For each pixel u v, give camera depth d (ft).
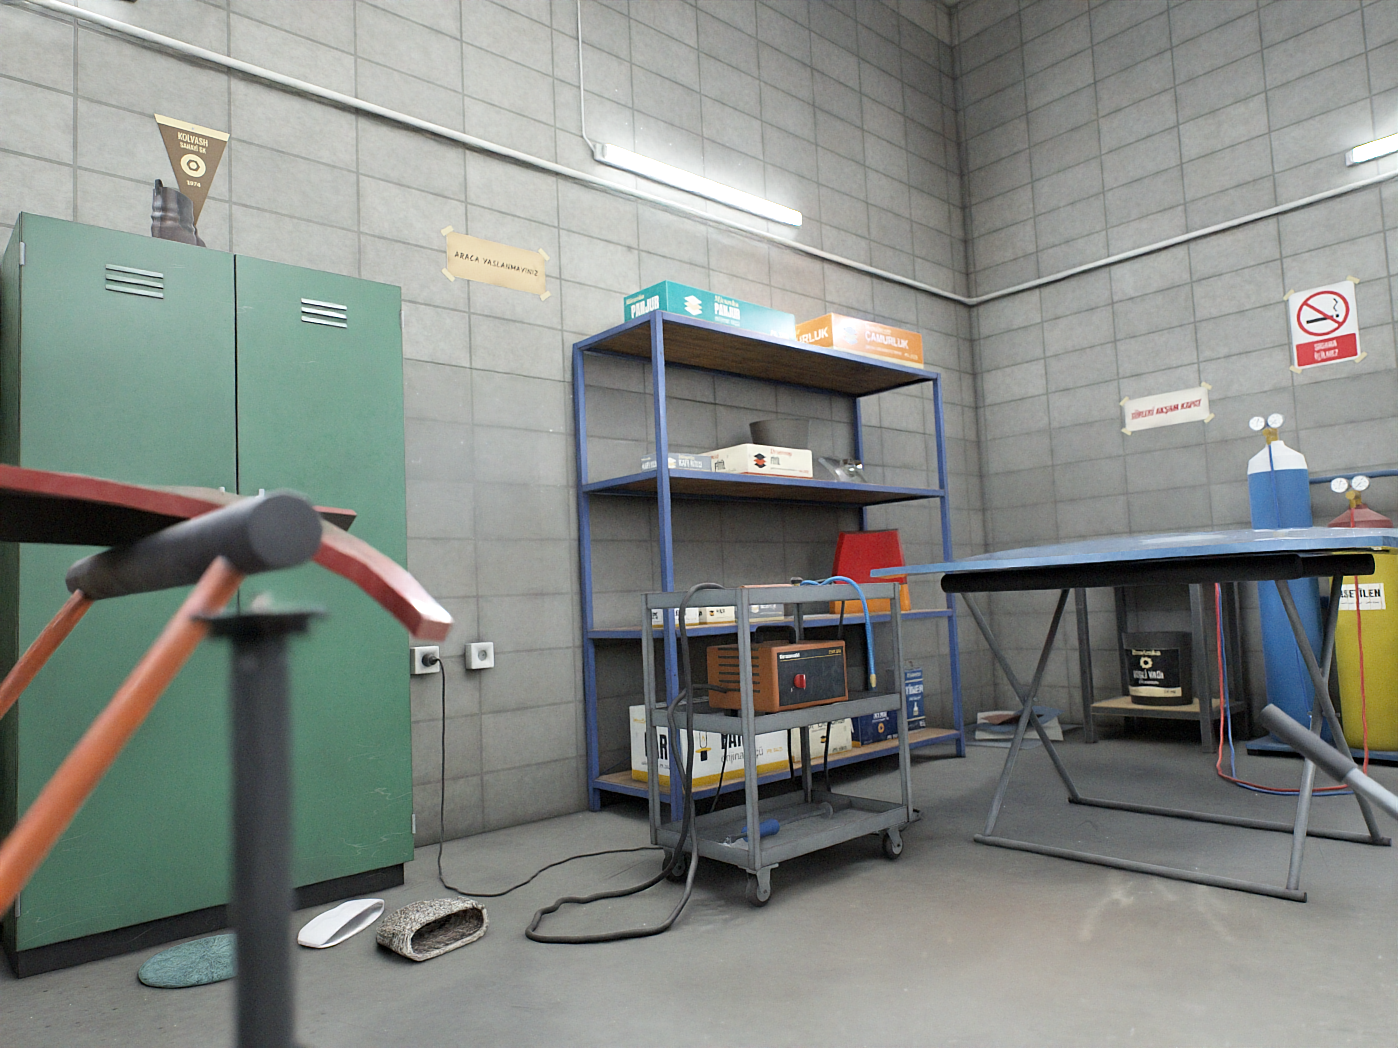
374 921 7.559
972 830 9.554
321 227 9.736
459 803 10.219
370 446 8.530
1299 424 13.887
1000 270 17.593
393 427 8.692
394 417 8.707
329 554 2.818
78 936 6.771
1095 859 8.192
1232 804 10.152
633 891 7.881
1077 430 16.430
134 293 7.349
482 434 10.788
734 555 13.313
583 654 11.461
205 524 2.484
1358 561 8.493
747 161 14.193
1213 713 13.245
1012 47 17.473
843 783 12.214
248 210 9.261
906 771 8.708
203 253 7.721
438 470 10.384
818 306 15.028
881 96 16.695
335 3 10.042
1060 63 16.762
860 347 12.953
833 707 8.120
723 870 8.541
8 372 7.339
